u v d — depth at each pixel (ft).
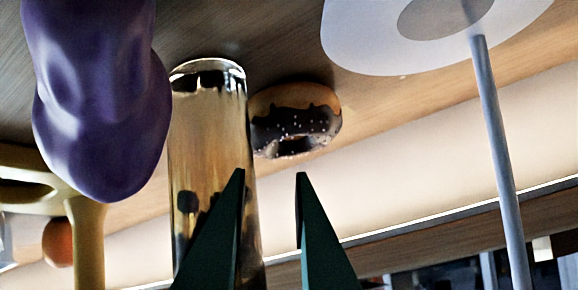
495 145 1.091
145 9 0.676
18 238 2.860
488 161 1.728
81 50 0.619
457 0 0.968
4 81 1.068
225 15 1.009
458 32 1.113
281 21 1.070
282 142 1.510
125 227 3.044
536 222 1.399
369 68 1.232
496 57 1.443
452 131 1.828
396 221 1.937
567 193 1.349
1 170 1.407
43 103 0.803
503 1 0.998
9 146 1.397
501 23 1.099
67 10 0.599
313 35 1.153
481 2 0.989
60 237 2.400
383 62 1.211
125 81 0.707
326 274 0.563
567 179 1.366
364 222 2.027
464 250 1.535
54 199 1.830
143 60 0.707
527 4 1.024
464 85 1.635
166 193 2.372
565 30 1.320
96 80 0.664
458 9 1.005
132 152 0.845
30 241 3.013
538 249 1.620
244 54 1.185
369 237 1.777
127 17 0.632
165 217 2.851
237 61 1.213
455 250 1.553
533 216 1.406
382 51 1.149
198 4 0.953
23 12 0.633
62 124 0.784
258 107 1.340
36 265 3.941
